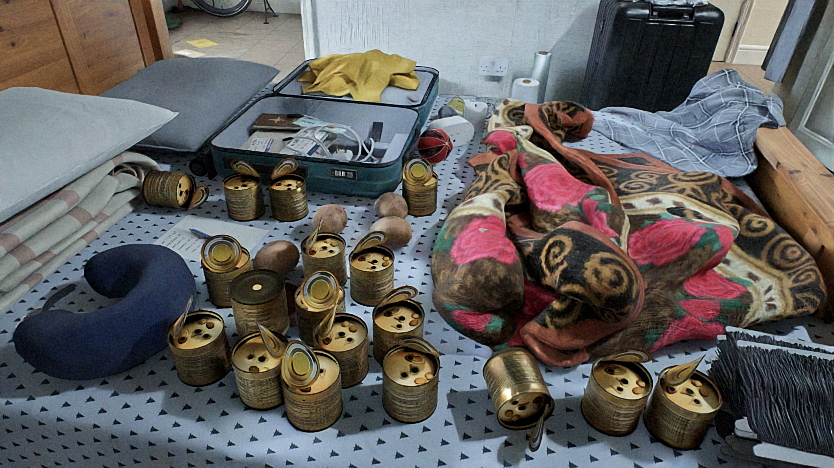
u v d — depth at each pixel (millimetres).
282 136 1510
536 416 812
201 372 836
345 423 803
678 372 784
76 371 814
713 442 795
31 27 1538
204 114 1545
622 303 852
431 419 814
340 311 911
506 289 915
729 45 4041
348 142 1508
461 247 1060
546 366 908
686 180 1305
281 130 1540
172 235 1194
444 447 774
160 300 868
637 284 872
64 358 801
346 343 840
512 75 2850
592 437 796
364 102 1581
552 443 785
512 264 944
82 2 1708
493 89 2901
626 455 772
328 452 764
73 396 830
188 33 4377
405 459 757
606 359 797
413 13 2724
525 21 2696
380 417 814
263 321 838
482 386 870
